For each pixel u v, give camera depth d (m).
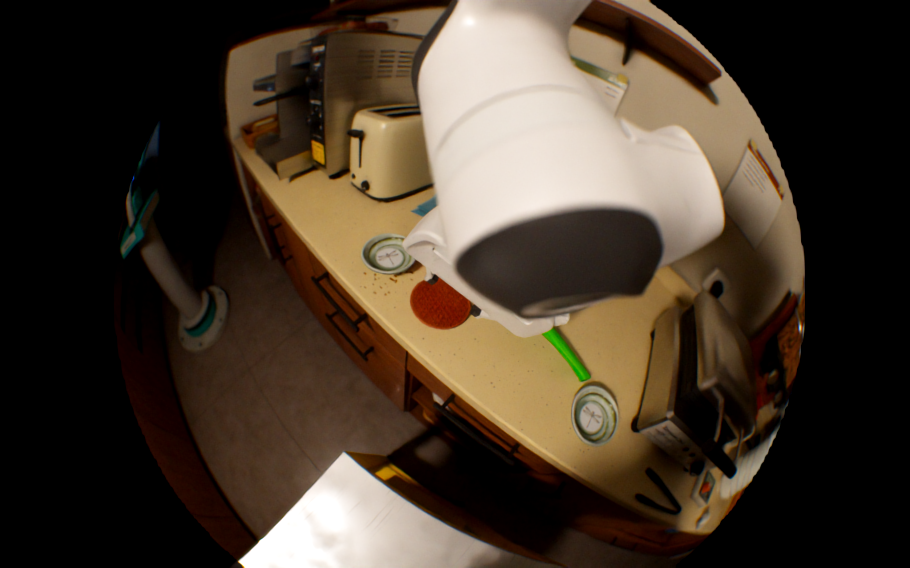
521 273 0.073
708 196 0.069
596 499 0.343
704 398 0.219
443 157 0.084
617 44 0.306
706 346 0.242
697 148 0.067
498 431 0.402
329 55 0.288
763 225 0.266
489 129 0.066
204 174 1.896
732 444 0.235
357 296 0.376
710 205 0.070
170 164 1.941
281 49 0.531
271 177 0.530
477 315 0.353
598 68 0.391
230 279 1.207
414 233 0.239
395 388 0.734
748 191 0.272
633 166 0.057
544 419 0.310
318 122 0.421
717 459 0.136
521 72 0.062
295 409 0.922
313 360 1.094
